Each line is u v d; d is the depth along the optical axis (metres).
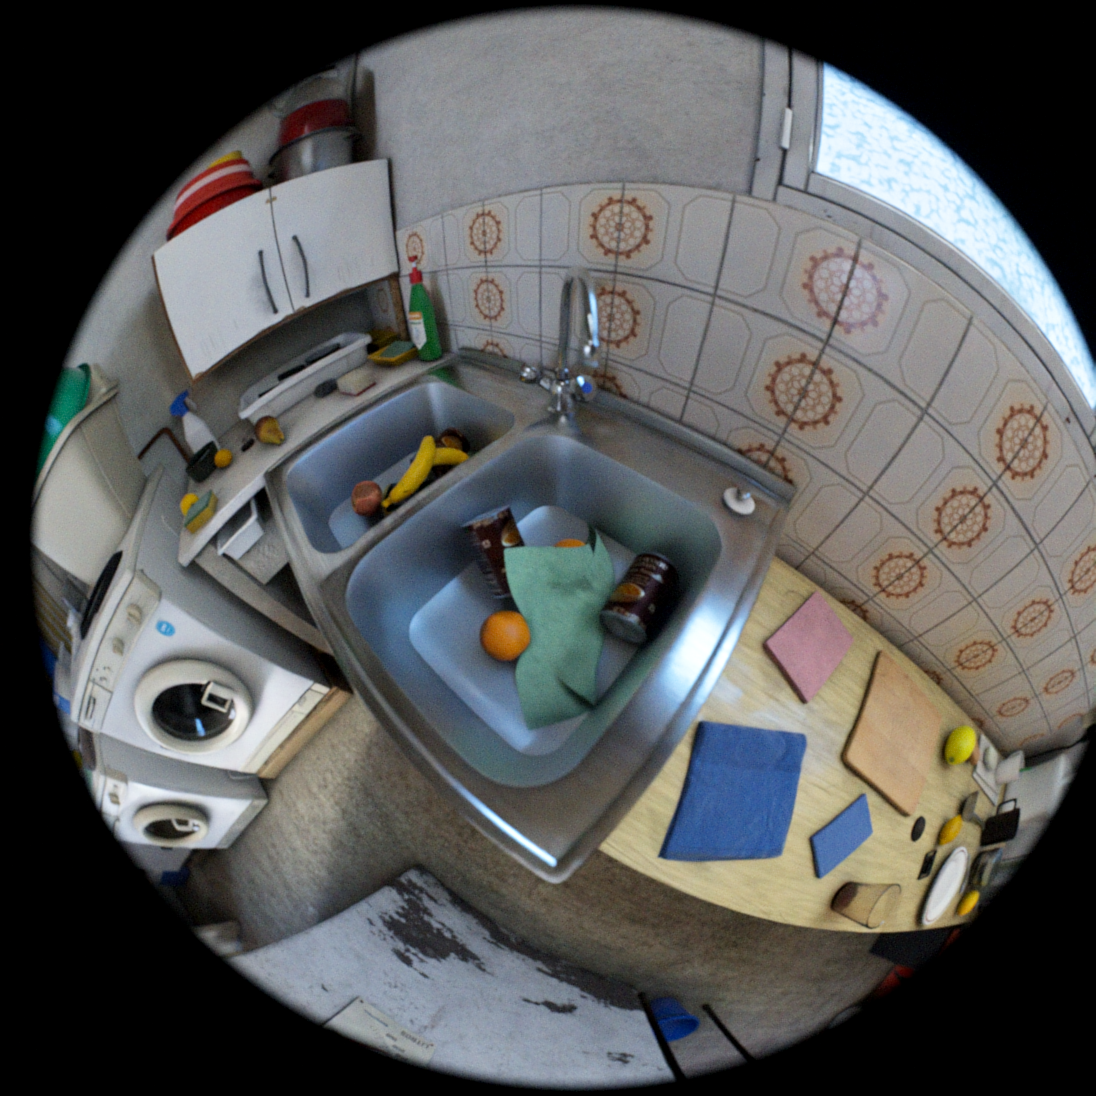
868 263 0.133
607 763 0.219
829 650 0.362
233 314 0.265
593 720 0.324
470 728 0.300
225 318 0.252
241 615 0.539
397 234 0.457
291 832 0.509
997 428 0.109
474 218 0.356
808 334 0.249
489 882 0.591
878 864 0.139
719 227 0.213
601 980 0.303
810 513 0.402
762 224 0.180
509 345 0.568
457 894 0.541
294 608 0.682
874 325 0.180
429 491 0.385
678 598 0.451
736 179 0.151
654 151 0.161
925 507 0.248
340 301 0.669
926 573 0.284
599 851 0.690
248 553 0.474
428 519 0.382
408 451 0.649
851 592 0.417
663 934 0.457
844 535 0.377
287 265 0.300
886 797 0.209
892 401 0.219
